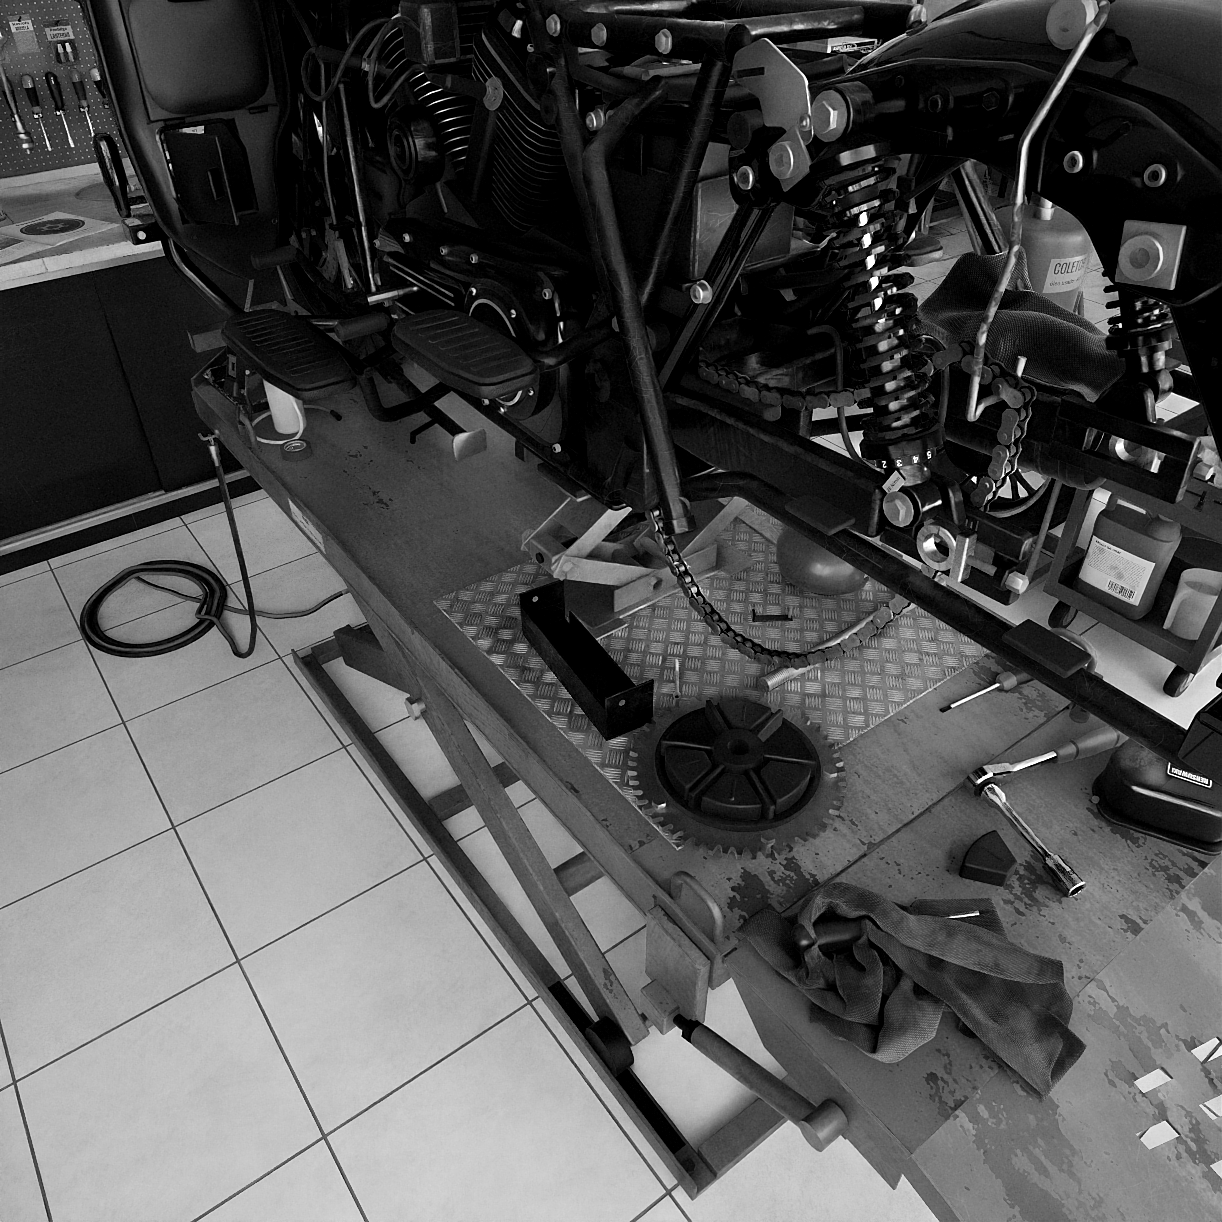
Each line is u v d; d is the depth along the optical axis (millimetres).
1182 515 2155
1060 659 624
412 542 1605
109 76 1271
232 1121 1612
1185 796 1071
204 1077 1671
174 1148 1577
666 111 926
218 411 1997
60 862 2037
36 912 1939
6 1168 1551
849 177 681
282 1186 1531
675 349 1000
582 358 1153
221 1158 1565
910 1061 906
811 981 945
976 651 1364
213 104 1336
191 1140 1587
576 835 1190
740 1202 1507
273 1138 1590
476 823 2113
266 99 1377
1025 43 633
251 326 1444
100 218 2740
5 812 2146
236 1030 1740
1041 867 1078
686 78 972
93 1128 1602
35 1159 1564
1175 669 2351
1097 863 1081
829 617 1428
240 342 1397
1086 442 965
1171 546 2297
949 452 2821
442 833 2077
